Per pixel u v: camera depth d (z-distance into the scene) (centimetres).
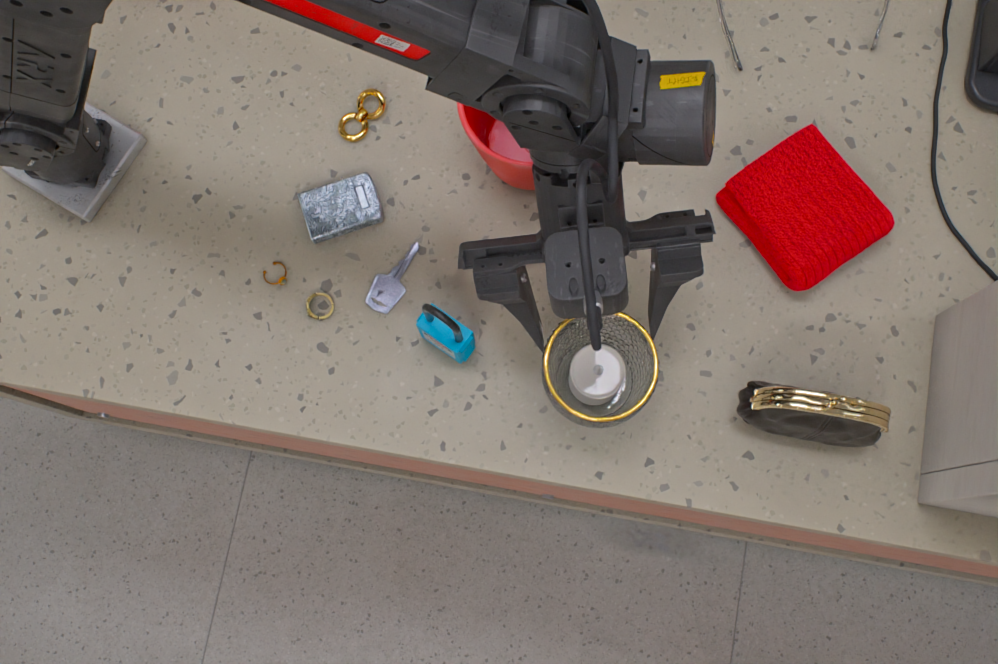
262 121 86.4
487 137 85.1
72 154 79.3
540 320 76.9
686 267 69.8
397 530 167.5
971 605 165.0
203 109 86.6
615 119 58.7
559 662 163.2
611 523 167.7
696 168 85.5
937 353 80.9
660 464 80.4
